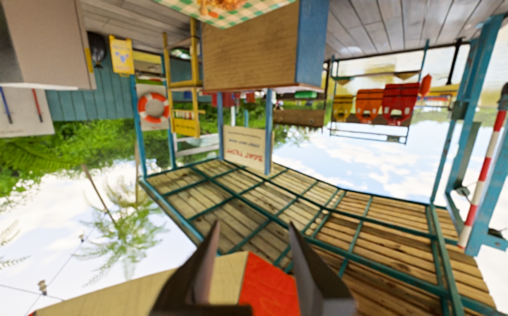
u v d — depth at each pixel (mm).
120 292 966
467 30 2256
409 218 3048
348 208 3510
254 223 2950
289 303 943
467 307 1601
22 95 2290
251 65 1537
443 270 1883
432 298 1779
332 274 123
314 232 2800
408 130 3131
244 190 3787
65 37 1386
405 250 2372
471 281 1894
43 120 2456
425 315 1618
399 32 2350
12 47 1153
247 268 1159
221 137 1995
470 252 1439
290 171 5101
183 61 3840
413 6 1740
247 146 1793
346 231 2839
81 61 1497
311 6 1284
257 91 1629
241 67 1614
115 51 2663
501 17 1870
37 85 1331
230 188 3917
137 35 2581
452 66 2588
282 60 1343
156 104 3550
